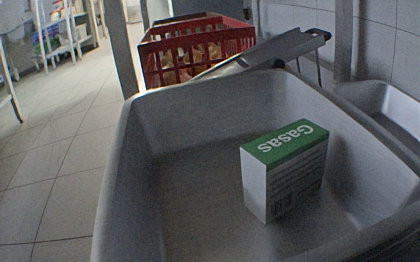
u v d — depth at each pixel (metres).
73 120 1.144
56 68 2.709
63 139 0.987
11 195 0.683
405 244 0.161
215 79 0.377
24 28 2.513
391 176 0.204
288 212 0.287
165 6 2.193
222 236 0.268
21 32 2.472
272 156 0.235
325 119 0.305
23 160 0.878
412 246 0.253
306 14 0.895
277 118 0.425
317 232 0.259
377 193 0.224
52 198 0.669
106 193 0.189
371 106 0.472
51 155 0.885
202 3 1.373
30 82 2.420
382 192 0.217
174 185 0.341
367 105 0.468
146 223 0.243
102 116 1.128
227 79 0.379
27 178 0.765
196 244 0.261
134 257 0.180
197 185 0.338
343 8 0.569
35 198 0.670
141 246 0.205
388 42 0.539
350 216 0.267
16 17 2.527
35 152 0.923
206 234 0.271
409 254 0.245
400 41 0.496
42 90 1.861
